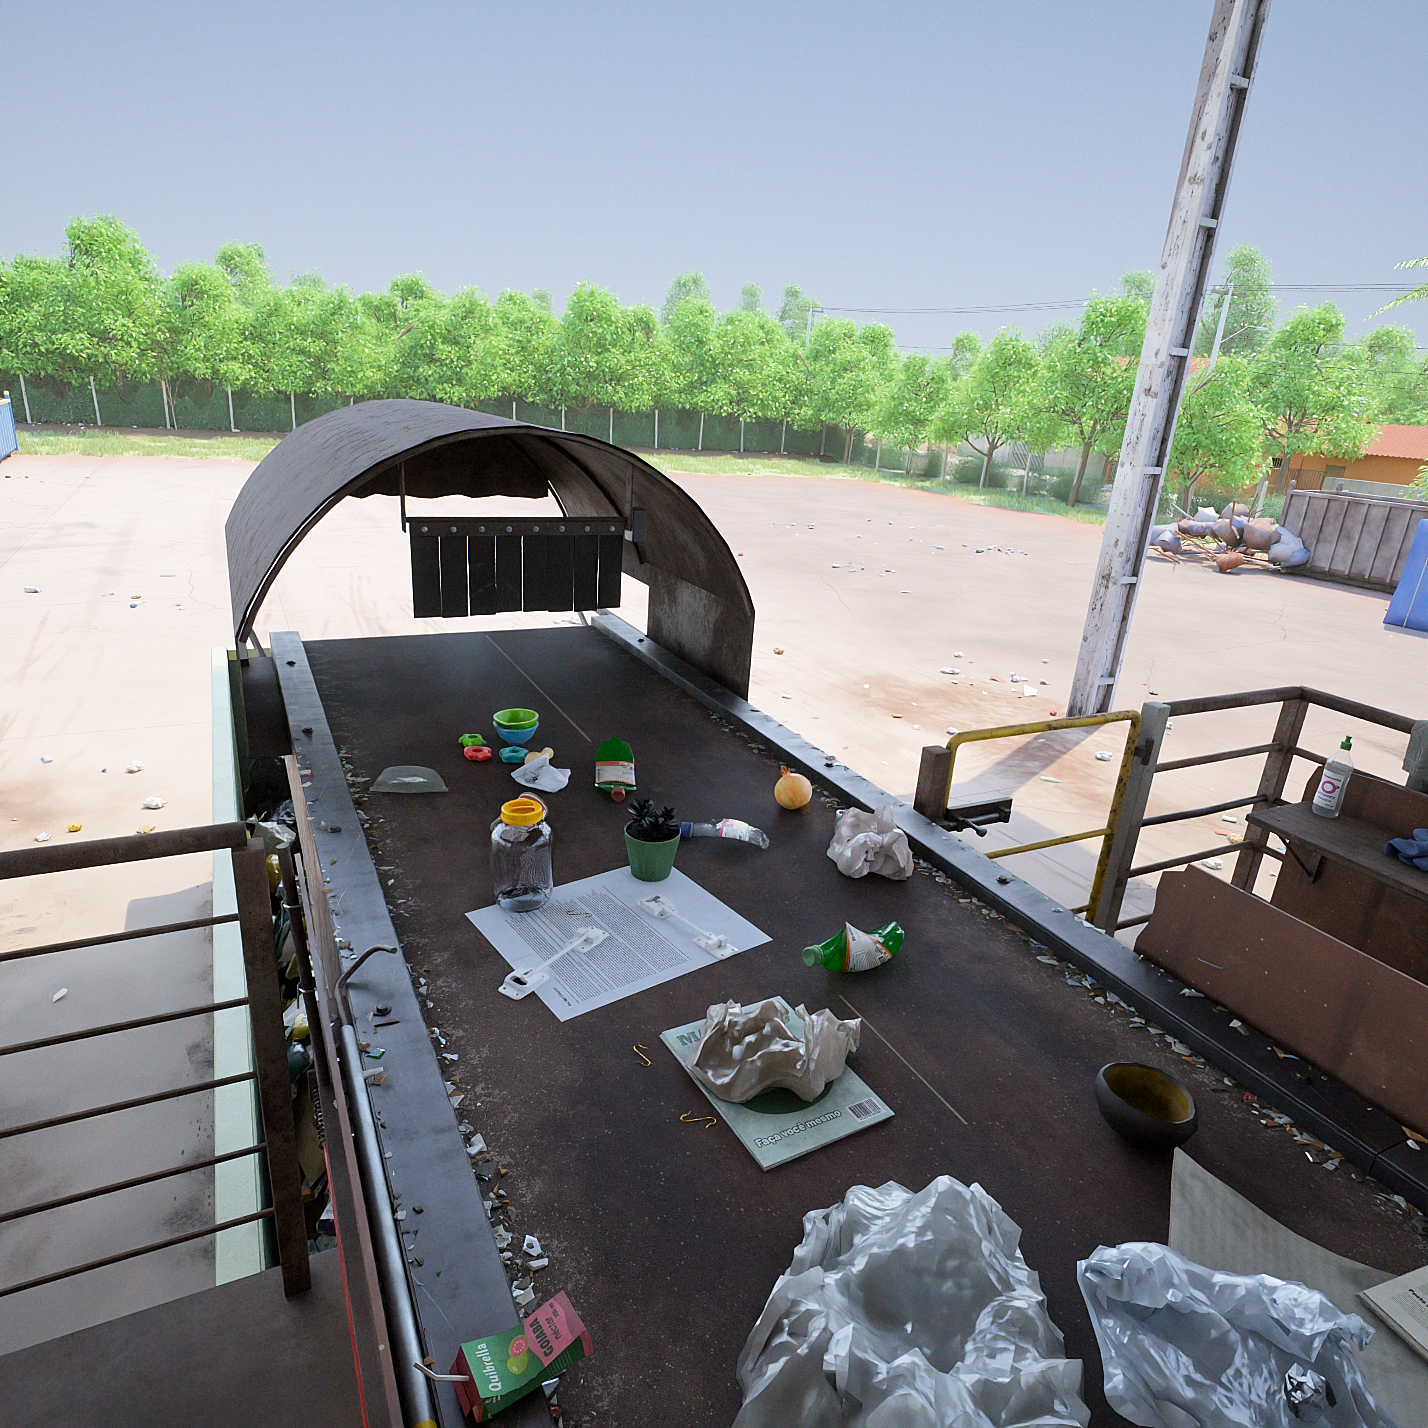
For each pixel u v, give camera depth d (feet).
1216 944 4.843
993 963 5.180
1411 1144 3.897
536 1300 3.103
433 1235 3.191
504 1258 3.249
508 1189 3.531
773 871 6.013
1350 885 8.638
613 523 8.423
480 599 8.124
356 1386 5.479
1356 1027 4.254
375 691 8.831
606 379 163.775
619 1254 3.299
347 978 4.460
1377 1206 3.727
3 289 131.393
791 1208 3.533
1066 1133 3.994
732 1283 3.220
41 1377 5.412
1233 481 118.595
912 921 5.544
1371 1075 4.204
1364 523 80.903
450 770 7.199
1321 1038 4.391
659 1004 4.645
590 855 6.056
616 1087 4.079
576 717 8.513
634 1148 3.760
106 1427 5.184
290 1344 5.687
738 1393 2.868
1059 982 5.049
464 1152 3.539
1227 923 4.786
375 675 9.287
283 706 8.302
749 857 6.172
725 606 9.762
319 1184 10.077
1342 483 88.948
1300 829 8.161
